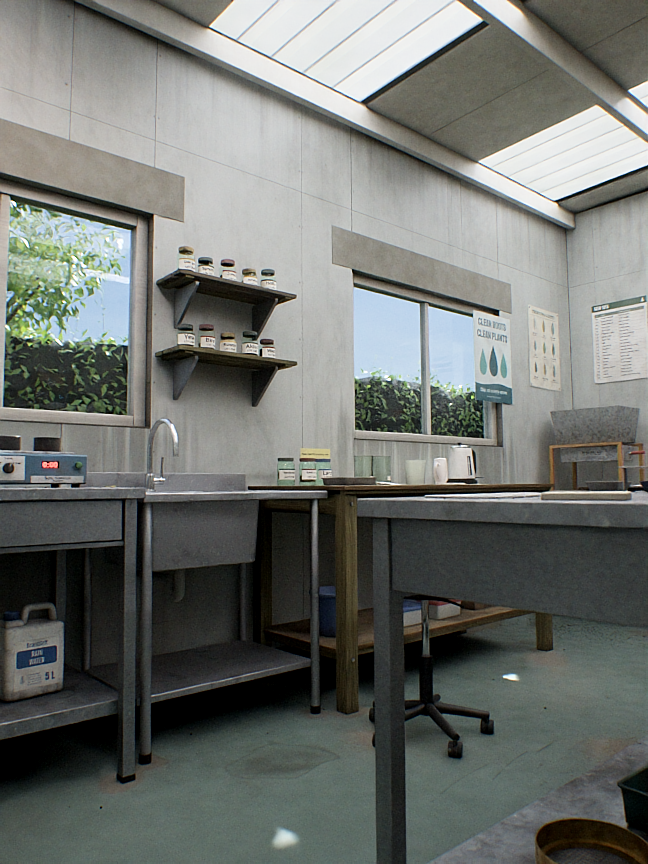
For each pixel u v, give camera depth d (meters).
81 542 2.017
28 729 1.909
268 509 3.117
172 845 1.671
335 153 3.711
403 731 1.206
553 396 5.052
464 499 1.107
